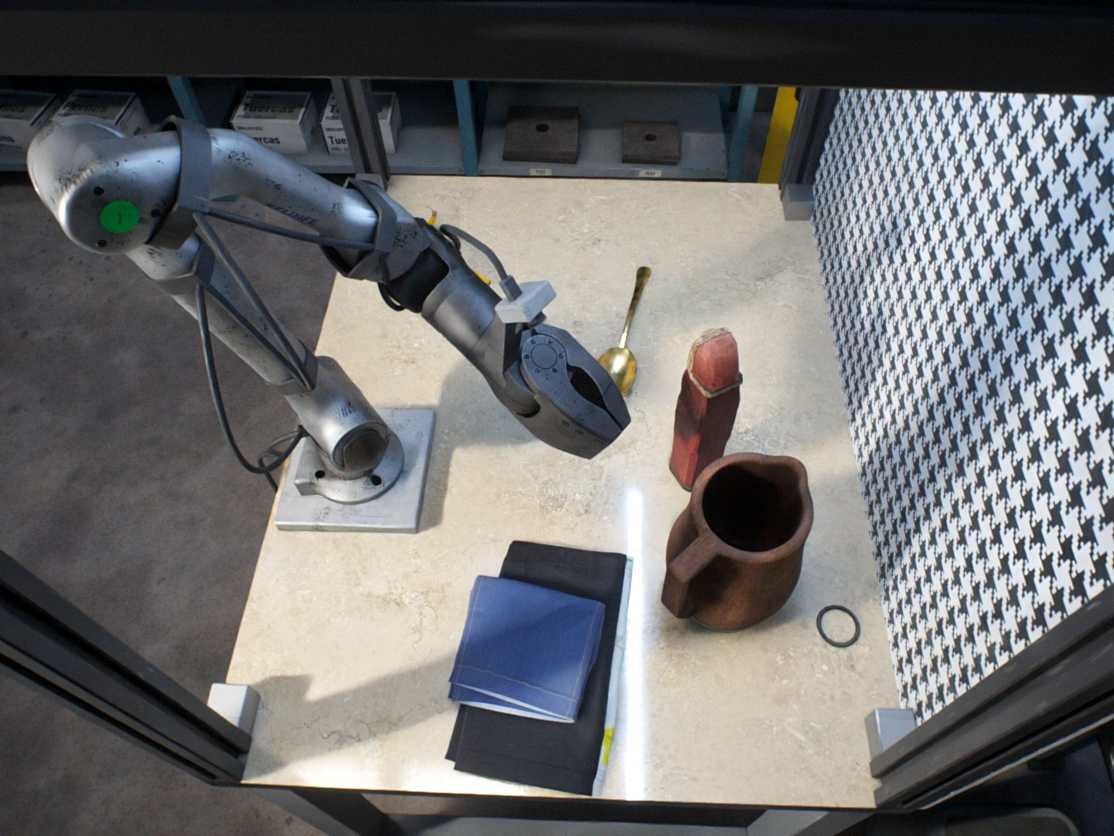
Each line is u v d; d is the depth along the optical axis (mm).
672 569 695
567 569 861
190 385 1965
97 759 1479
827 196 1096
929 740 631
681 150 2277
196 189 537
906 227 813
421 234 708
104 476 1820
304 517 889
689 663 815
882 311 875
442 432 973
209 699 760
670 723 782
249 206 2327
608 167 2235
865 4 139
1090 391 502
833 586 861
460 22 141
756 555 695
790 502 755
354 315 1078
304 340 2044
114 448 1863
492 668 792
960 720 582
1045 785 1451
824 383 1013
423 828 1216
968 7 138
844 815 835
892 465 833
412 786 751
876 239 899
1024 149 589
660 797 745
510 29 142
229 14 141
